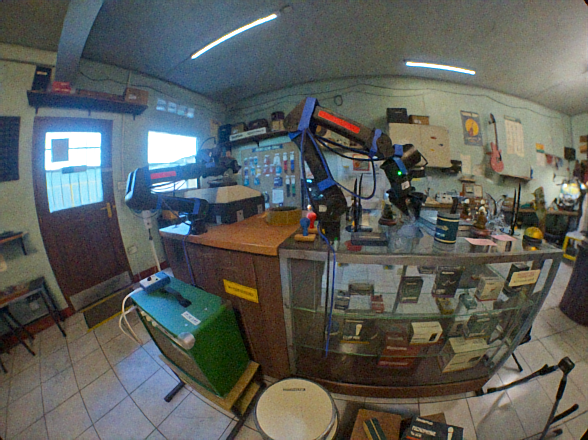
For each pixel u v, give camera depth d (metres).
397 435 0.225
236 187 0.806
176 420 0.386
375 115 2.244
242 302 0.604
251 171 3.166
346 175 2.514
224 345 0.470
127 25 0.559
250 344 0.667
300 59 1.809
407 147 0.397
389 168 0.420
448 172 1.934
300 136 0.464
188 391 0.580
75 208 0.942
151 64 1.253
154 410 0.393
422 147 1.857
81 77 0.646
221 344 0.457
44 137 0.502
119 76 1.067
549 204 1.045
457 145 1.833
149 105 1.611
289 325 0.549
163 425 0.333
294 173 2.898
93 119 0.966
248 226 0.720
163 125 1.907
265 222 0.778
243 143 3.140
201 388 0.449
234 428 0.411
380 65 1.754
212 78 2.021
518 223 1.364
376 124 2.275
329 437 0.303
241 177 3.306
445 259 0.331
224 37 1.177
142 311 0.446
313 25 1.151
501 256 0.257
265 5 0.855
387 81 2.014
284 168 2.922
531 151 1.122
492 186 1.679
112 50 0.726
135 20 0.557
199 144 2.637
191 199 0.566
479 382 0.290
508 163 1.442
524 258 0.217
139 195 0.380
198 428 0.381
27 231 0.432
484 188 1.758
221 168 0.709
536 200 0.328
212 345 0.419
